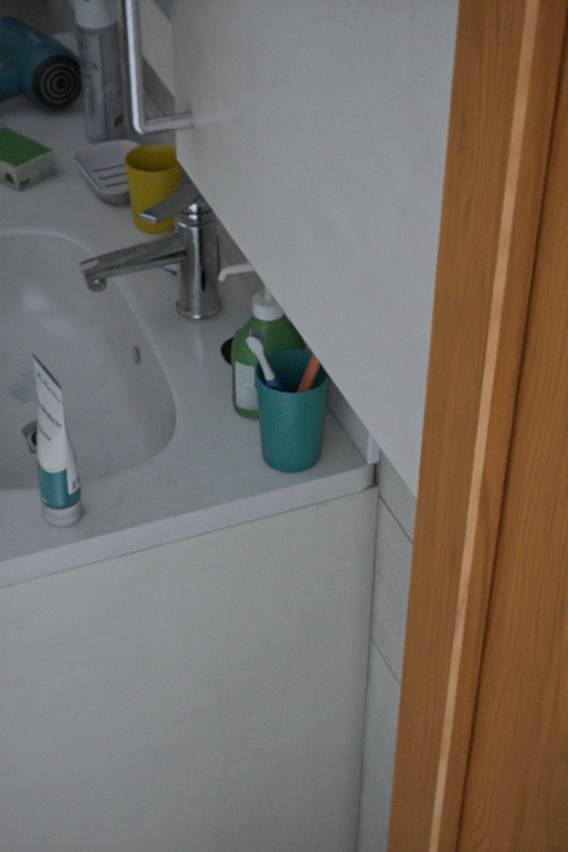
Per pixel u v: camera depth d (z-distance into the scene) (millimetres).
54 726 1453
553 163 382
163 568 1381
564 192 381
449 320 436
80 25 1797
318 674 1563
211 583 1418
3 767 1460
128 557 1355
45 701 1427
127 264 1527
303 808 1698
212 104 844
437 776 536
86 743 1486
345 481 1405
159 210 1462
